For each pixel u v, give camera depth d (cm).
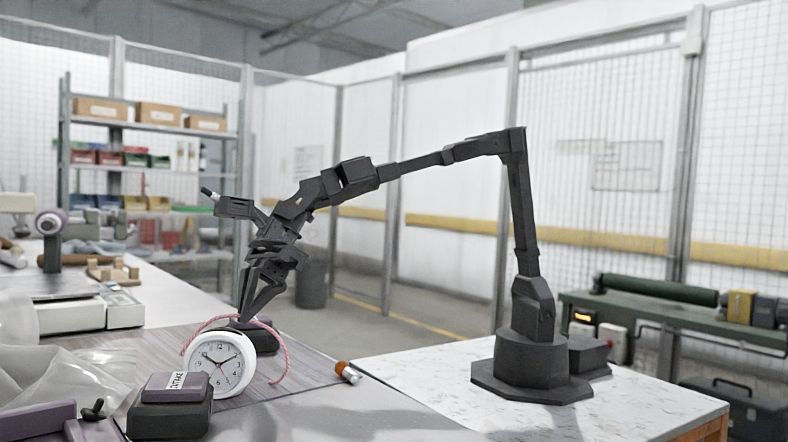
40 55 745.4
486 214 561.4
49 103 756.8
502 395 83.2
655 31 300.3
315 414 65.9
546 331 86.9
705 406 84.2
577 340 99.7
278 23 1294.5
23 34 1067.0
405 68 667.4
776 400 220.3
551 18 500.6
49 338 90.4
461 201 589.5
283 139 915.5
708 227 395.1
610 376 96.1
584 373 94.3
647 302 258.4
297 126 877.6
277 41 1429.0
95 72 791.0
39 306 89.2
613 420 76.8
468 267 581.1
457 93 594.9
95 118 371.6
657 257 423.8
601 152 331.0
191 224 845.6
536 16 513.6
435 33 1358.5
